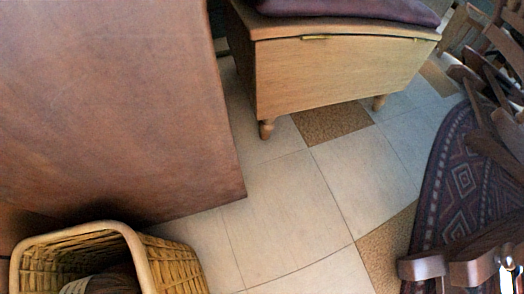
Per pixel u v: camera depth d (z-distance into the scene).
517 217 0.186
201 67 0.090
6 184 0.078
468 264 0.127
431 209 0.325
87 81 0.066
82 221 0.196
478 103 0.451
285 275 0.287
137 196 0.190
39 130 0.068
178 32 0.069
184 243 0.313
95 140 0.098
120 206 0.197
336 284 0.273
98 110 0.082
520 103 0.385
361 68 0.273
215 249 0.310
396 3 0.186
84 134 0.090
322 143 0.419
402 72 0.310
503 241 0.124
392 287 0.257
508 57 0.257
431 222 0.310
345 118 0.456
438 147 0.408
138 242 0.135
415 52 0.261
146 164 0.144
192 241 0.316
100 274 0.150
